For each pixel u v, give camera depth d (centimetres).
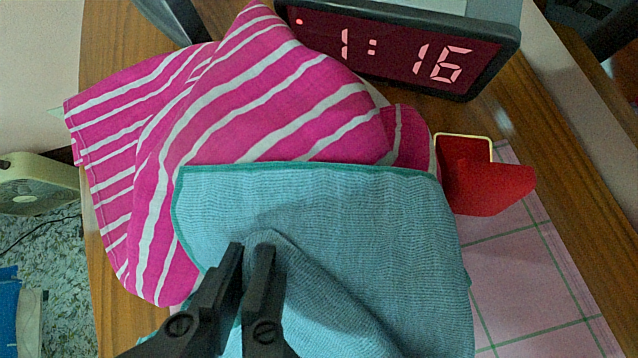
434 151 20.6
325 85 15.9
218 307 10.4
